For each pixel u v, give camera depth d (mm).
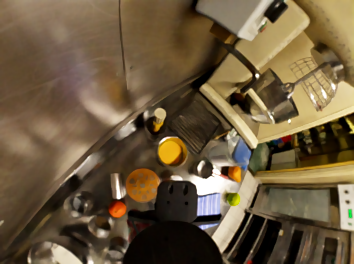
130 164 344
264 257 653
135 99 261
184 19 133
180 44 198
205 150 459
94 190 269
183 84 420
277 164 1653
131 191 248
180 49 216
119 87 177
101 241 206
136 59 151
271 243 759
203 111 504
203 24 175
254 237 1006
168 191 98
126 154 351
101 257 177
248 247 917
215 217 137
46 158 111
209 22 178
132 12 74
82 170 233
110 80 145
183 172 394
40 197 127
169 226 59
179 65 286
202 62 399
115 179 280
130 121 298
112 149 329
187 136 428
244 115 664
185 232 54
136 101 273
